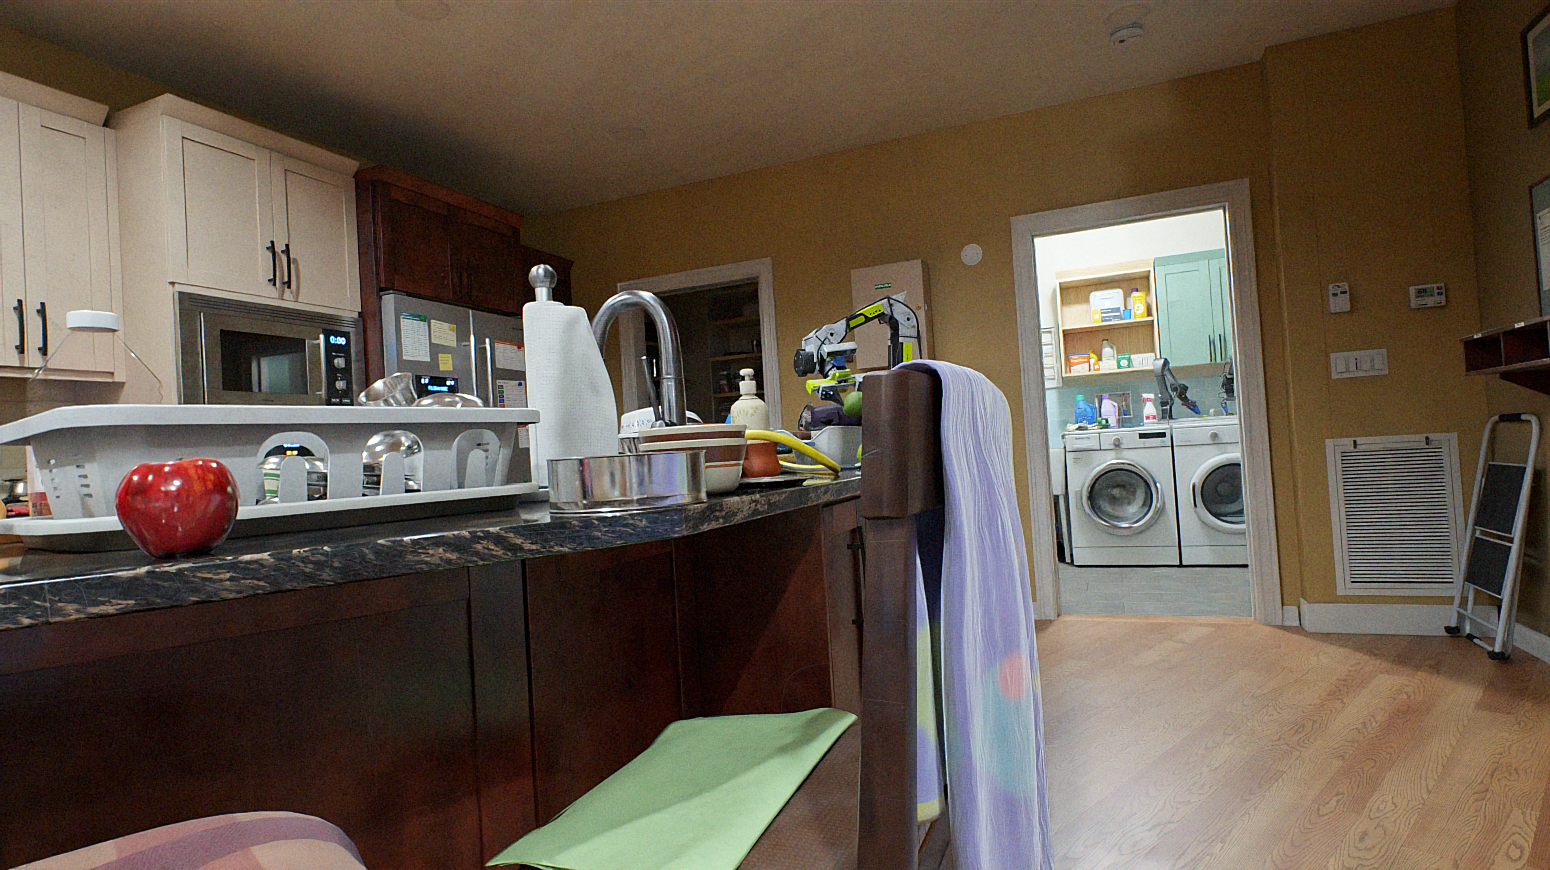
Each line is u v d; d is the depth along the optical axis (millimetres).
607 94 3755
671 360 1521
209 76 3366
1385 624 3503
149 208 2858
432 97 3677
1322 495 3604
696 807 752
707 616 1326
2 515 1083
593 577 1092
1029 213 4238
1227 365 6066
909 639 563
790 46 3415
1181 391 5730
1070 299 6489
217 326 2922
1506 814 1890
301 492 810
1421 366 3462
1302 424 3634
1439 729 2421
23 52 2963
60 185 2772
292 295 3232
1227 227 3915
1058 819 2002
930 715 633
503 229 4240
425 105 3752
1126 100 4053
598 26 3166
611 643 1120
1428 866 1693
